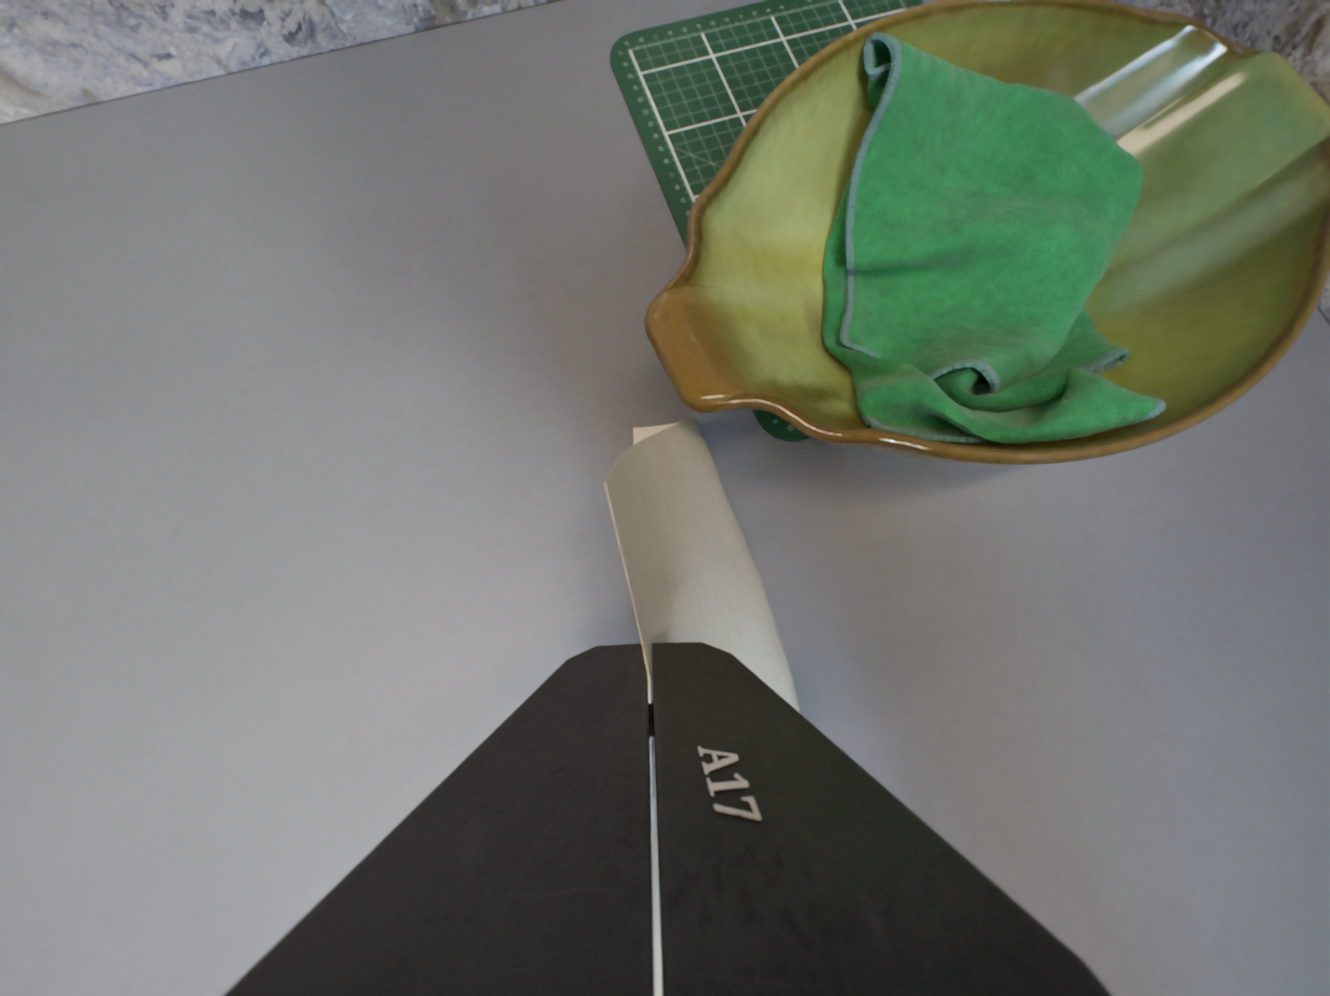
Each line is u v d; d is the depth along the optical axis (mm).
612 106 295
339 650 225
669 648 89
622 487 92
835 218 232
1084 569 242
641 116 291
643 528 110
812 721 223
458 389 254
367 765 215
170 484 239
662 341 167
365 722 218
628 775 57
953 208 220
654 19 311
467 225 275
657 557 121
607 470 246
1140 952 207
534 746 63
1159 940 208
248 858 206
